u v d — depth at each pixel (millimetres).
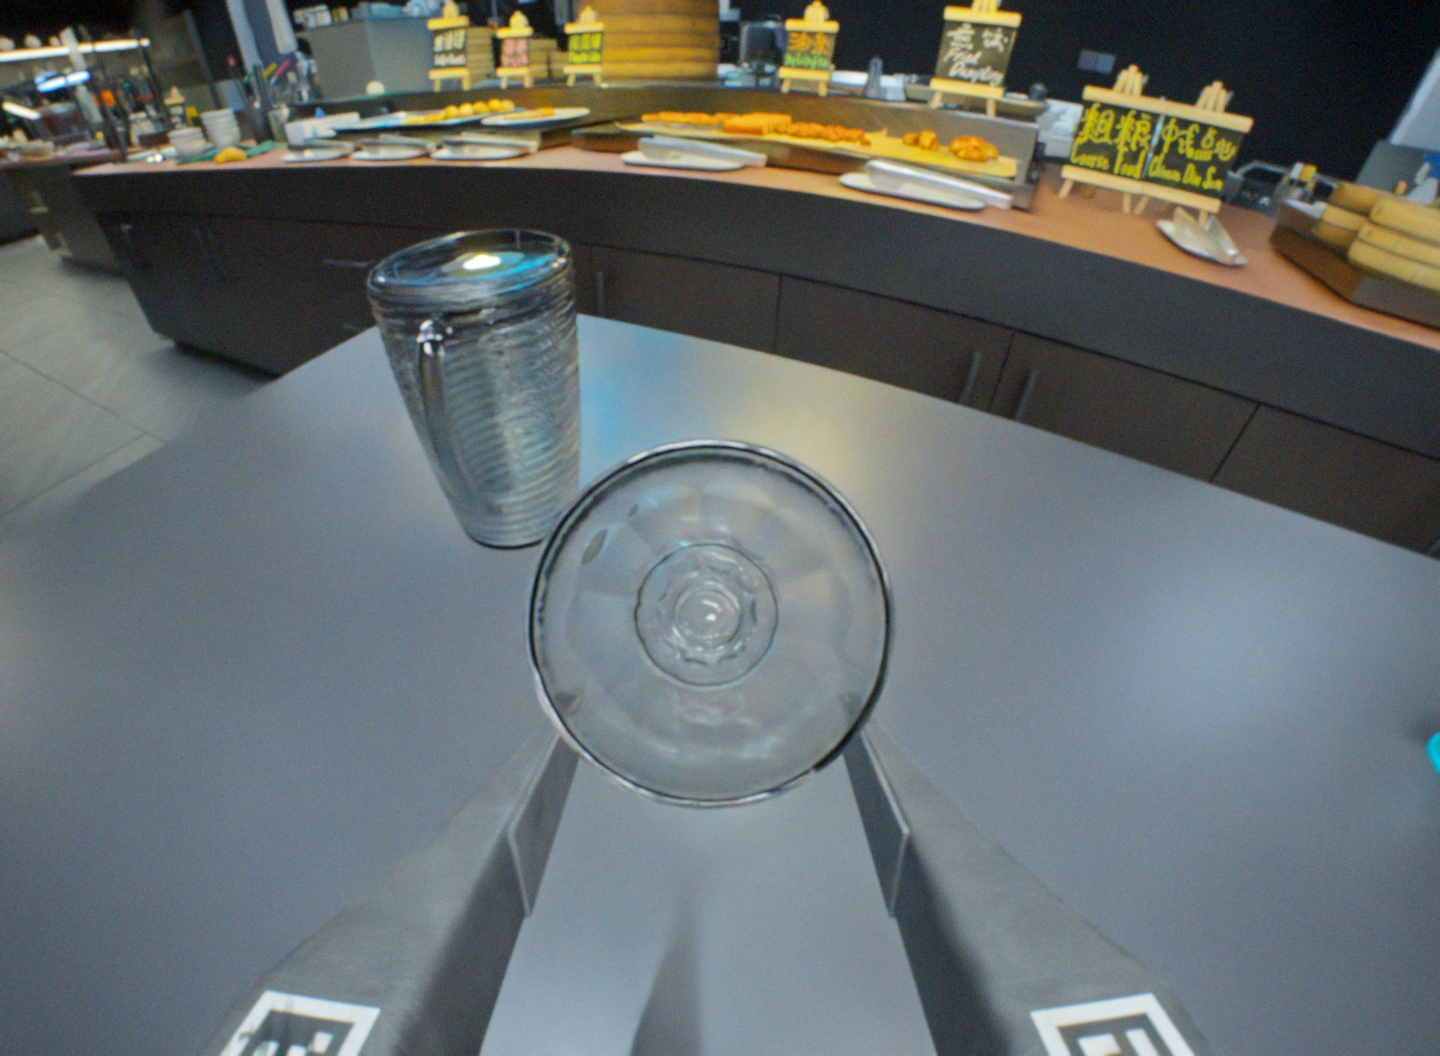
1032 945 73
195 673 366
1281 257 885
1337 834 292
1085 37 2521
